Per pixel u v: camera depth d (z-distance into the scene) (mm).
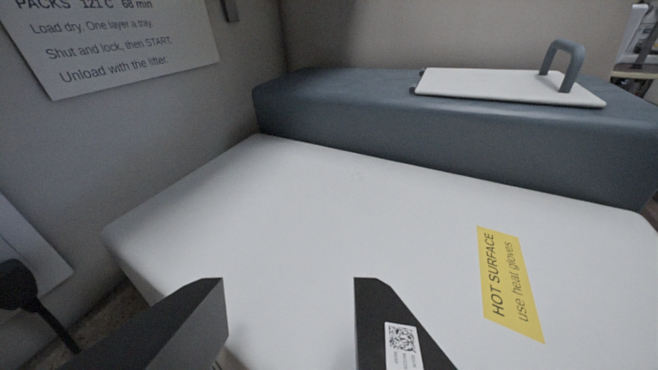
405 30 389
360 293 81
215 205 231
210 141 390
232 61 403
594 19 284
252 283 159
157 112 309
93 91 247
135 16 268
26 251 219
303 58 508
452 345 122
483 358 117
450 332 127
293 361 121
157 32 291
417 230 187
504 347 120
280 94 328
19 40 199
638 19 287
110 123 267
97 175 264
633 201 190
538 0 300
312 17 457
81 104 243
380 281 87
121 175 285
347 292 149
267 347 127
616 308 131
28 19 201
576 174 201
